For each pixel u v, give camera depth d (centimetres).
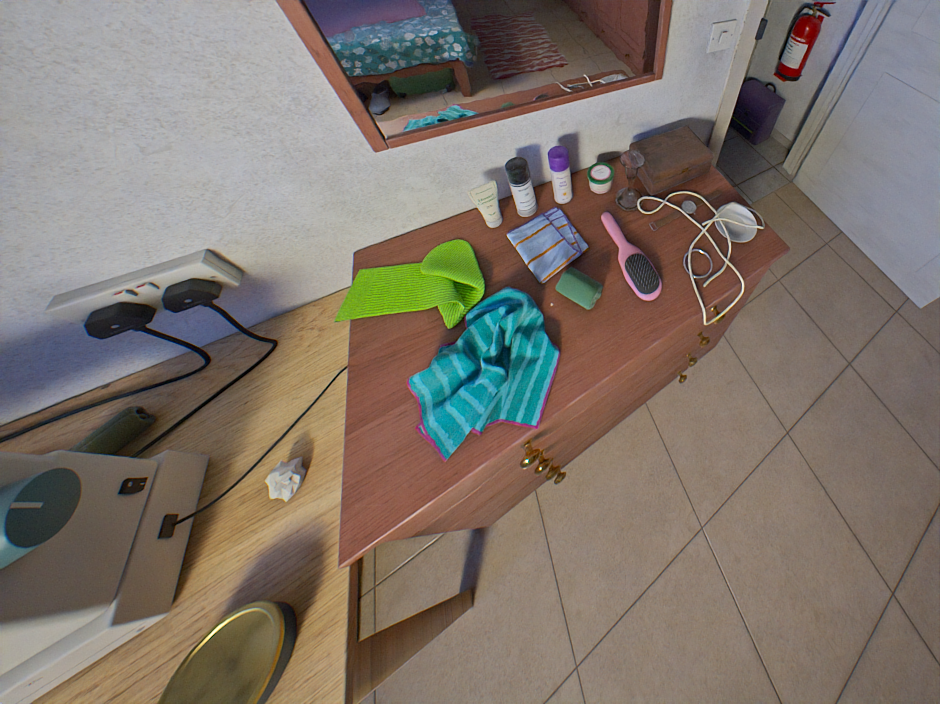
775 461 113.1
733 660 84.3
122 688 38.8
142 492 43.3
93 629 36.9
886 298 161.5
